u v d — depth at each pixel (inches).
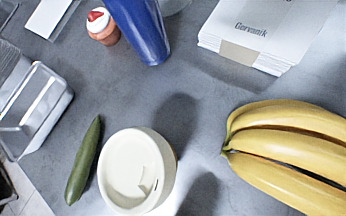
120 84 13.24
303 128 6.48
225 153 8.26
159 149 5.55
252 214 8.30
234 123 8.11
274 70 9.41
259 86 9.73
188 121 10.62
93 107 13.56
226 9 9.89
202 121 10.32
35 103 15.99
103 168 6.82
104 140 12.38
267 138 6.31
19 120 15.71
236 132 8.06
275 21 8.70
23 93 14.98
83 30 16.58
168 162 5.66
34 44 18.90
